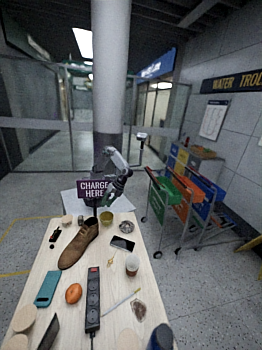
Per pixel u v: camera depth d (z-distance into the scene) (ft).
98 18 5.956
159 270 5.474
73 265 2.455
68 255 2.442
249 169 6.877
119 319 1.904
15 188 9.133
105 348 1.670
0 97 9.811
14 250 5.603
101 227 3.243
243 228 7.176
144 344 1.728
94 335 1.745
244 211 7.123
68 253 2.465
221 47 8.402
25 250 5.647
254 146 6.652
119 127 8.070
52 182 10.179
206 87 9.404
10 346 1.488
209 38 9.301
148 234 6.941
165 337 1.319
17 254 5.478
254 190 6.661
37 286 2.138
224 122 8.226
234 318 4.411
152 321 1.919
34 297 2.020
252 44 6.717
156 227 7.390
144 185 11.091
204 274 5.508
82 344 1.680
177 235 6.465
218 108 8.558
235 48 7.547
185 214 5.569
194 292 4.931
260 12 6.380
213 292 4.989
